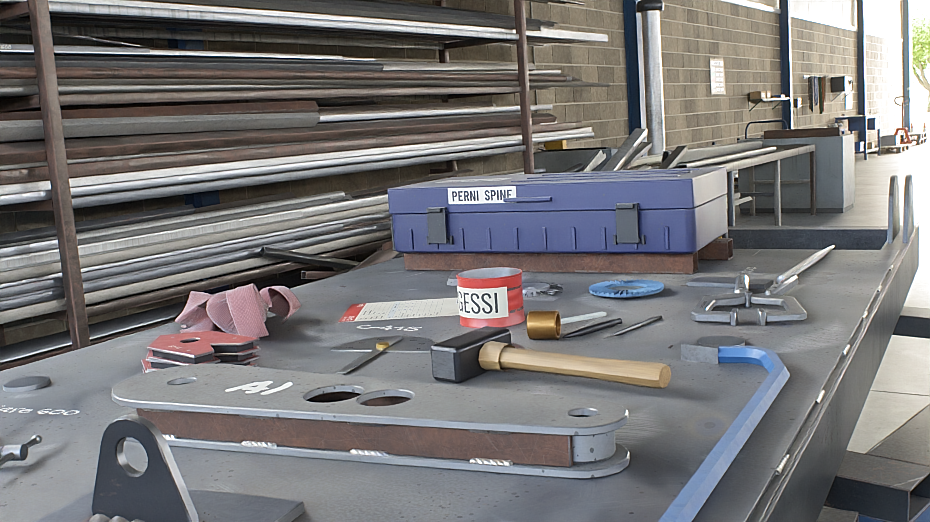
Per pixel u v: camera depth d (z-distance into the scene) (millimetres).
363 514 738
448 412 837
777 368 994
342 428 861
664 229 1672
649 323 1335
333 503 764
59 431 1009
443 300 1616
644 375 982
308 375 999
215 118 4600
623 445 851
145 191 4228
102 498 723
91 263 4152
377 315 1525
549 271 1834
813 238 2222
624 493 743
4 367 4244
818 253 1740
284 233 5207
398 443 842
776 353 1125
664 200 1666
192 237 4640
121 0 4177
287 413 876
